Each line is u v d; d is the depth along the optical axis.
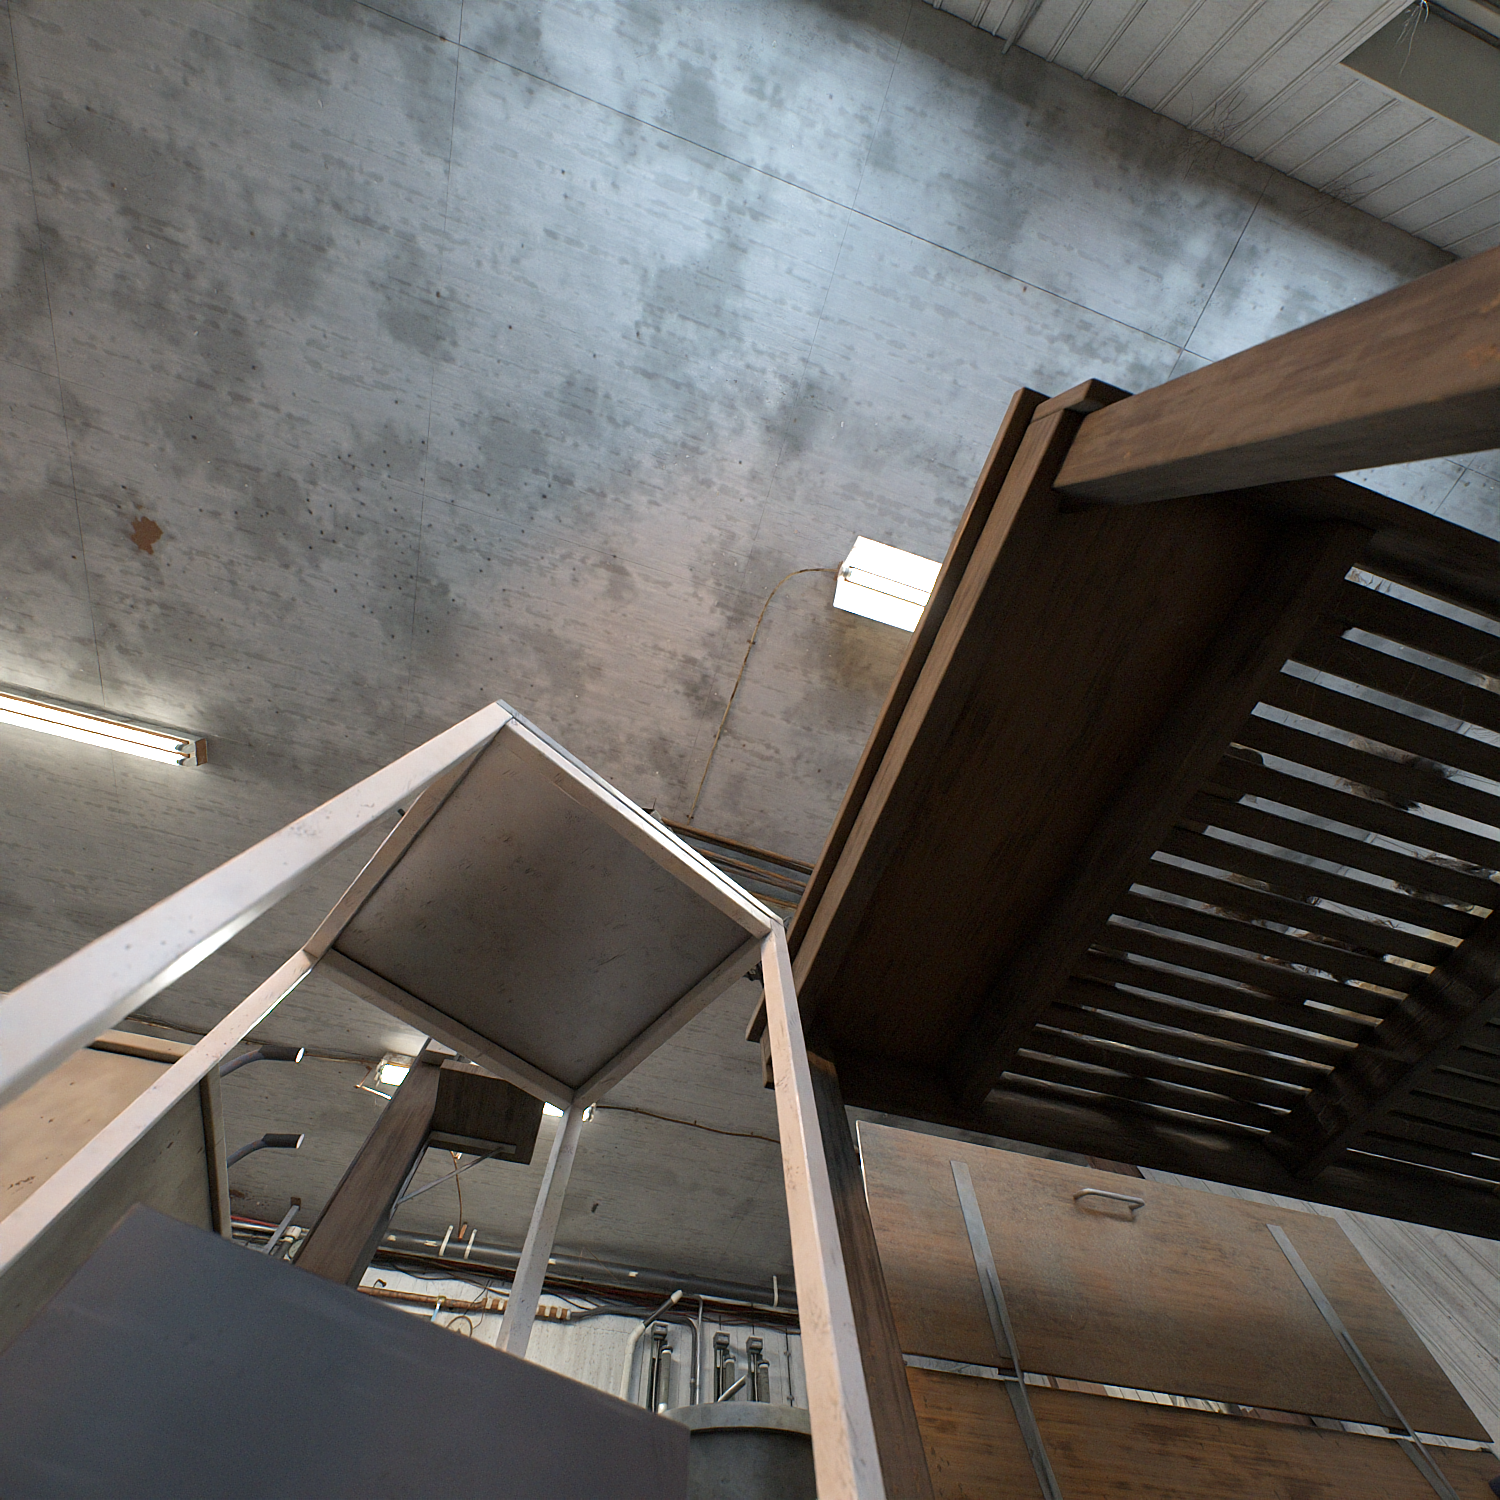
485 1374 0.242
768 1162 3.180
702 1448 0.627
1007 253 1.607
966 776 0.666
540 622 1.999
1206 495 0.550
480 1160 0.976
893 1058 0.849
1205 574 0.579
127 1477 0.168
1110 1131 0.849
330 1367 0.212
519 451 1.790
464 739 0.475
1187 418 0.354
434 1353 0.235
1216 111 1.447
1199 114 1.466
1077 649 0.608
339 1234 0.798
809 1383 0.300
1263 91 1.369
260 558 1.908
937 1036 0.832
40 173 1.523
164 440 1.770
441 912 0.666
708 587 1.957
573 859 0.639
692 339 1.679
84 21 1.412
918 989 0.796
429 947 0.687
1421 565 0.555
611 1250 3.499
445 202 1.554
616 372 1.710
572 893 0.657
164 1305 0.195
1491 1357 1.731
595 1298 3.494
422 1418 0.219
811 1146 0.413
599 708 2.125
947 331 1.677
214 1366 0.194
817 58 1.449
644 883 0.653
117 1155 0.441
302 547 1.895
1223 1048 0.851
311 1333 0.215
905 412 1.757
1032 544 0.511
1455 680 0.626
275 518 1.860
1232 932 0.761
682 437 1.779
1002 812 0.686
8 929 2.504
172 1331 0.193
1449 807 0.688
